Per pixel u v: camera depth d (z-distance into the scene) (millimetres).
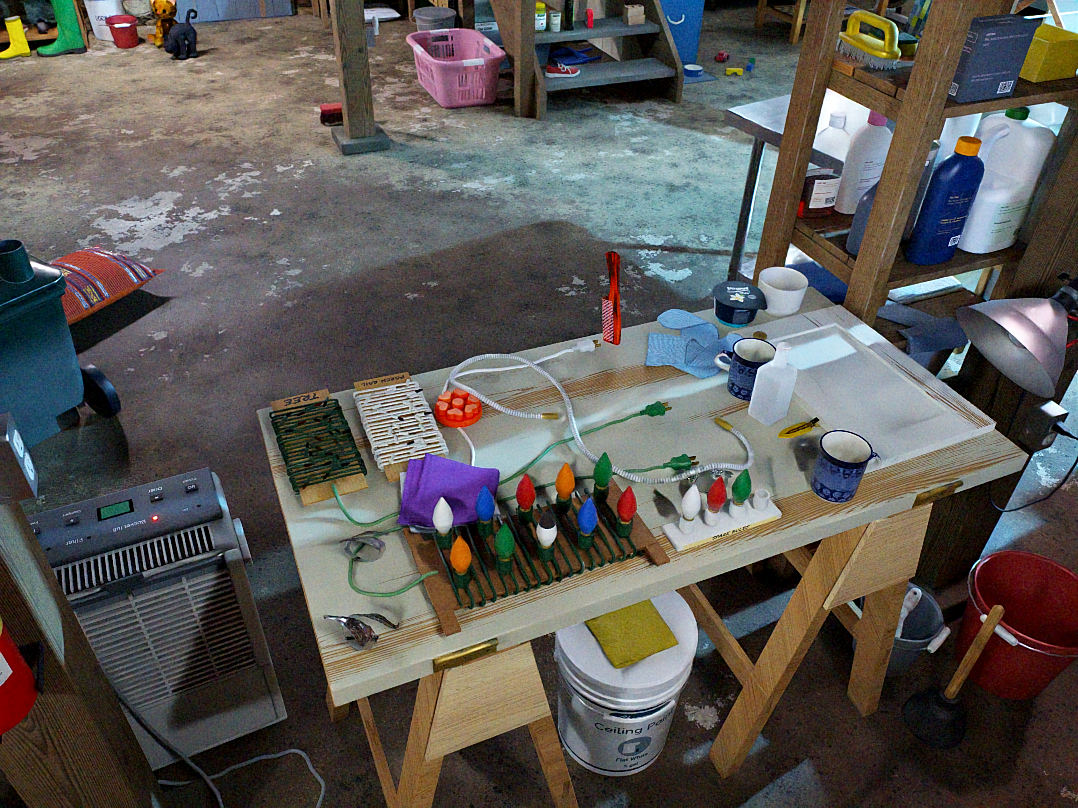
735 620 2206
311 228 3824
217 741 1829
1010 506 2567
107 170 4239
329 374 2979
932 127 1532
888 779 1882
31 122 4696
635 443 1452
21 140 4498
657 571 1232
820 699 2033
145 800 1478
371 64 5663
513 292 3446
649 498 1349
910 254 1804
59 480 2531
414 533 1250
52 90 5098
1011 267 1929
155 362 3003
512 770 1872
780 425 1501
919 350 1896
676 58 5142
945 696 1919
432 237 3792
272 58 5699
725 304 1699
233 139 4596
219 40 5976
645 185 4293
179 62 5575
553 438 1455
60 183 4107
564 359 1638
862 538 1466
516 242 3780
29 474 1049
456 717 1264
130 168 4265
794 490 1373
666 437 1466
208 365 2999
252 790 1820
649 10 5269
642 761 1850
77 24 5563
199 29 6168
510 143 4669
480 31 5818
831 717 1997
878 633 1773
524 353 1649
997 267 2034
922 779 1884
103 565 1538
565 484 1231
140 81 5268
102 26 5825
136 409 2798
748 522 1298
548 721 1407
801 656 1659
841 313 1763
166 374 2951
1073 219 1638
